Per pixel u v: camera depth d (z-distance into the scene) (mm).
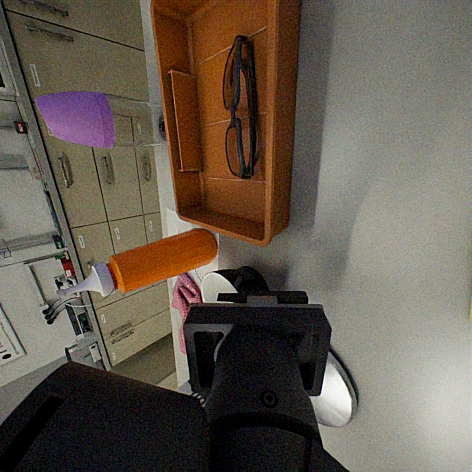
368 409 224
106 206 1341
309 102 186
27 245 1379
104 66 1105
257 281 276
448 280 151
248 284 257
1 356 1537
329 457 90
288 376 120
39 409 67
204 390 169
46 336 1704
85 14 995
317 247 217
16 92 1006
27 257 1451
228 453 87
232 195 283
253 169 230
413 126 143
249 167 232
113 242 1447
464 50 120
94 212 1307
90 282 245
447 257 148
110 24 1065
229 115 251
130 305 1708
